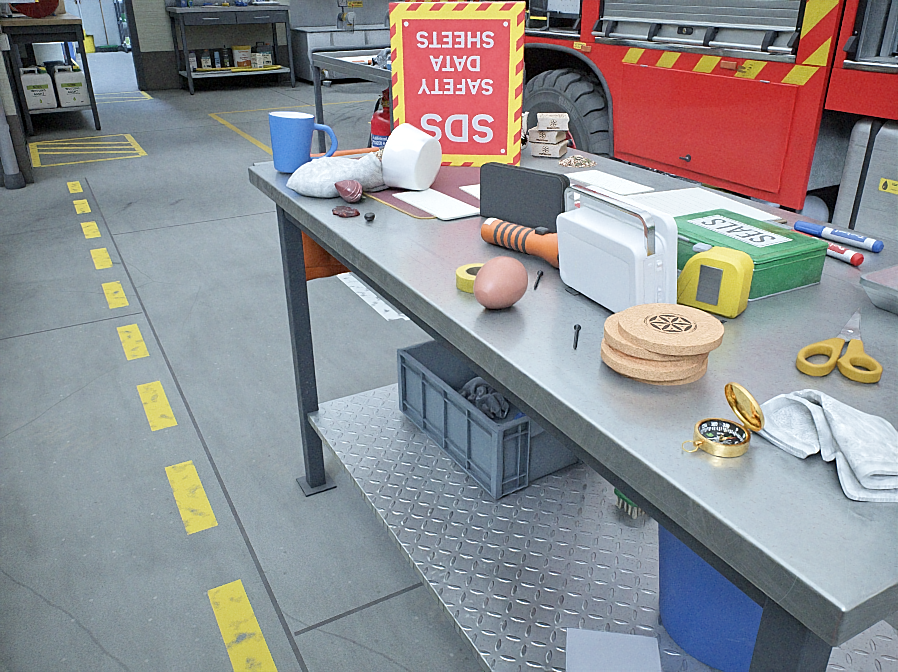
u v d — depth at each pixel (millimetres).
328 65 2981
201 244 3616
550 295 925
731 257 834
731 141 3511
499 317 867
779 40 3217
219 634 1463
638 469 617
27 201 4345
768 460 608
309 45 8643
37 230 3839
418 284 962
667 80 3778
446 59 1462
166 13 8441
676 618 1130
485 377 920
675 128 3799
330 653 1420
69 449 2044
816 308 883
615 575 1292
